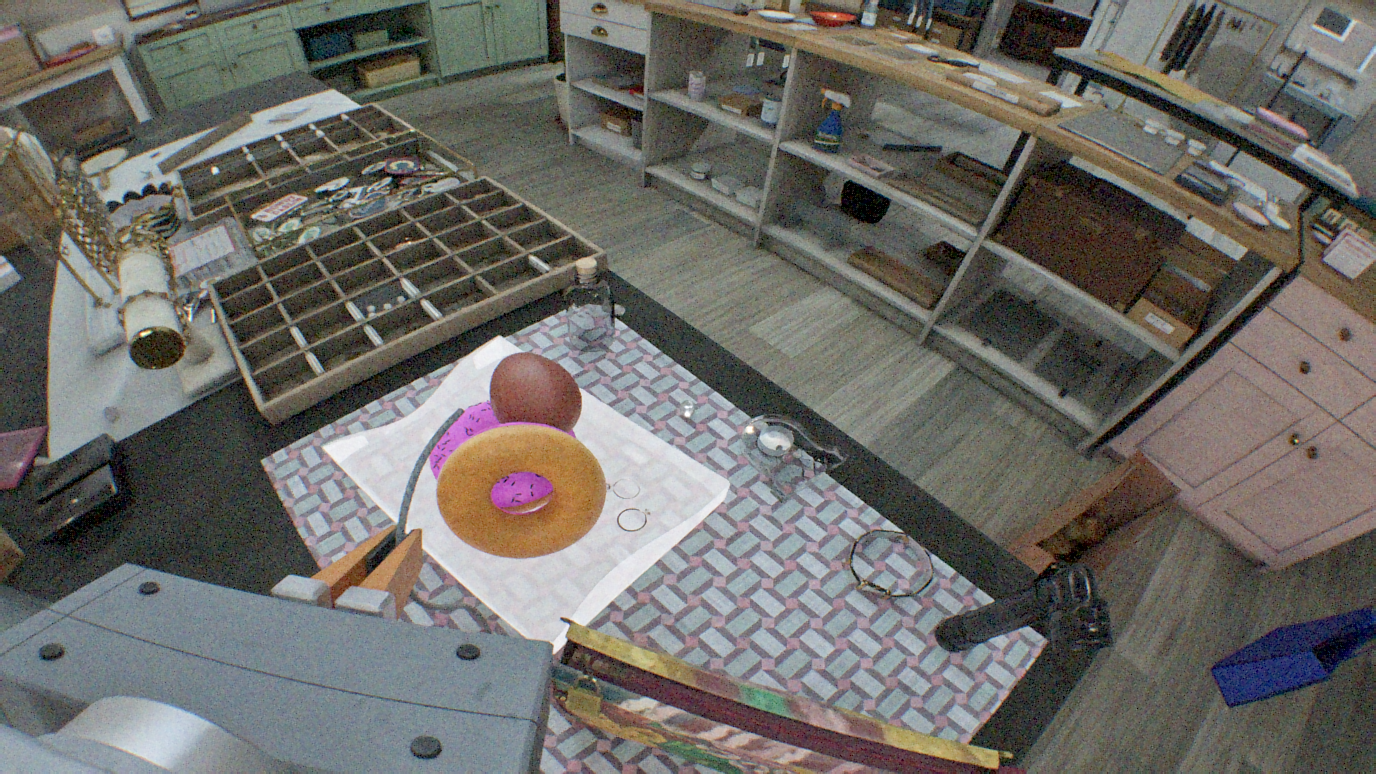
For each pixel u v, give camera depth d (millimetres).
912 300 1783
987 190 1609
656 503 406
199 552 340
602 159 2525
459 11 2859
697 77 1866
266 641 115
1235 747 938
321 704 99
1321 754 886
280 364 434
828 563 383
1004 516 1396
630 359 498
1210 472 1263
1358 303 781
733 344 1748
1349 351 844
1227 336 1090
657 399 471
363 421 432
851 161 1619
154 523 348
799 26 1490
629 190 2335
